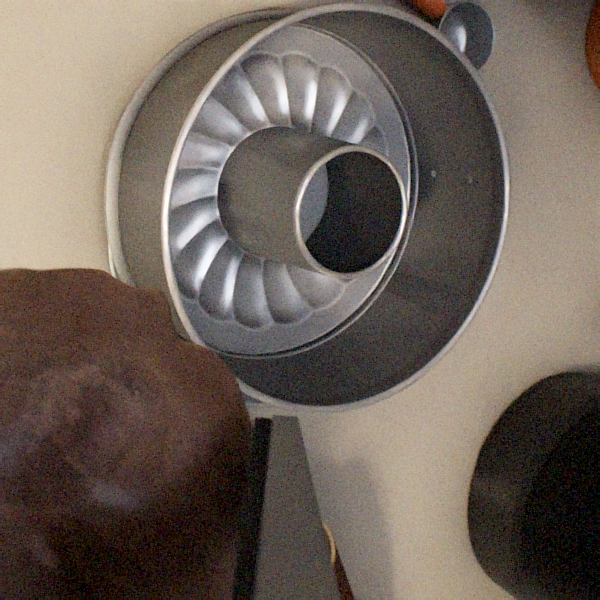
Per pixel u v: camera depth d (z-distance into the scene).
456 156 0.446
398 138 0.476
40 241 0.412
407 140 0.478
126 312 0.094
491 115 0.411
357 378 0.419
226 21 0.424
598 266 0.578
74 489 0.081
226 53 0.371
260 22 0.408
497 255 0.422
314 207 0.463
